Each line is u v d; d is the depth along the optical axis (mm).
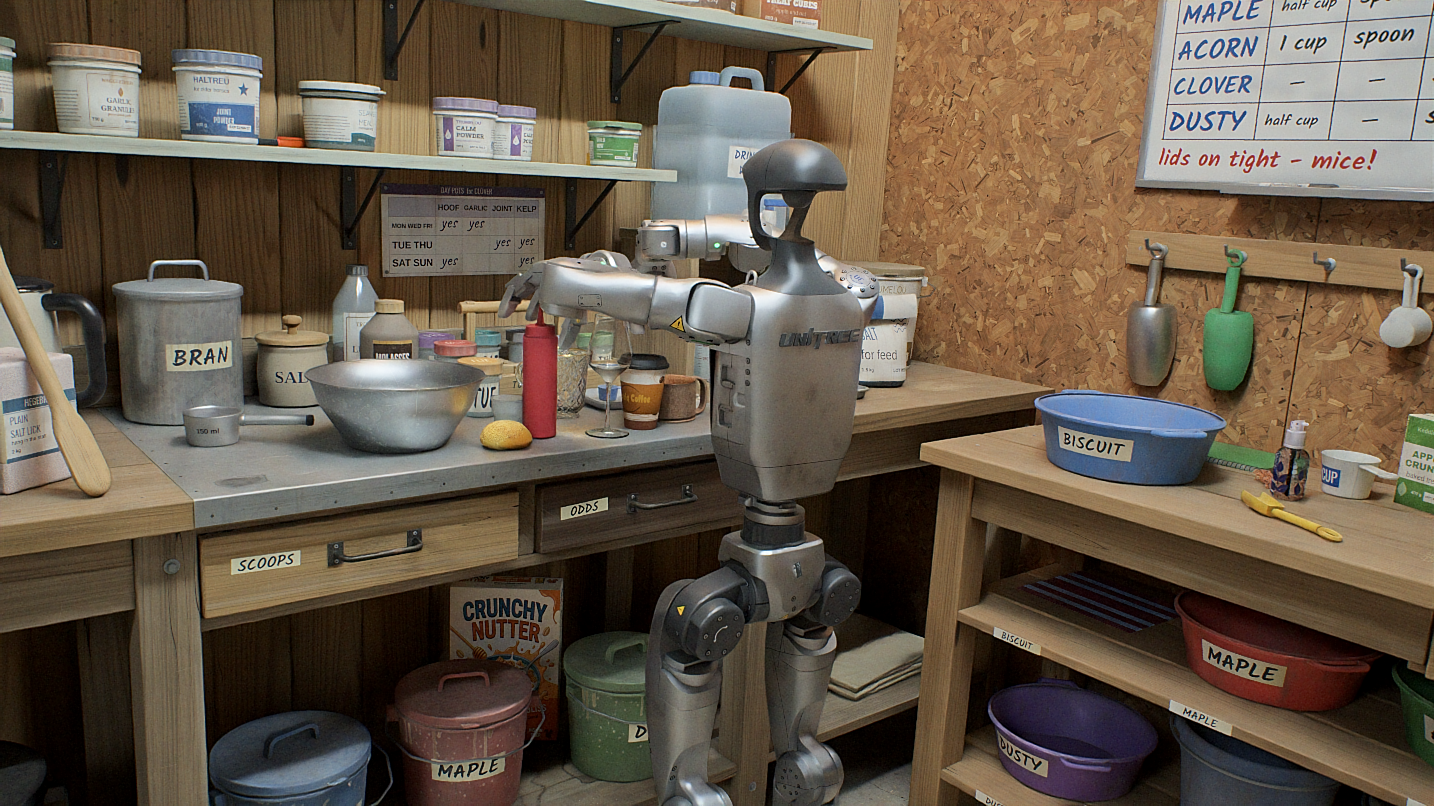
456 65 2027
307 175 1896
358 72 1919
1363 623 1525
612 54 2222
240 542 1367
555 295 1395
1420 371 1894
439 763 1717
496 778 1806
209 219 1812
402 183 2000
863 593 2989
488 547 1593
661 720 1565
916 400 2171
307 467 1462
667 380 1918
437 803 1790
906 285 2452
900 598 2885
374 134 1805
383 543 1488
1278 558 1567
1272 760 1973
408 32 1878
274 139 1769
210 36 1761
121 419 1671
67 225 1686
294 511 1379
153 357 1618
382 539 1486
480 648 2041
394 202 1996
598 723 1925
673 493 1794
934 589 2112
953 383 2390
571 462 1628
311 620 2055
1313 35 1969
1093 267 2364
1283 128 2023
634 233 2243
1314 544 1564
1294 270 2024
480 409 1805
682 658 1546
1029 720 2291
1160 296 2251
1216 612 1973
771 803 2285
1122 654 1917
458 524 1555
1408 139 1866
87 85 1526
